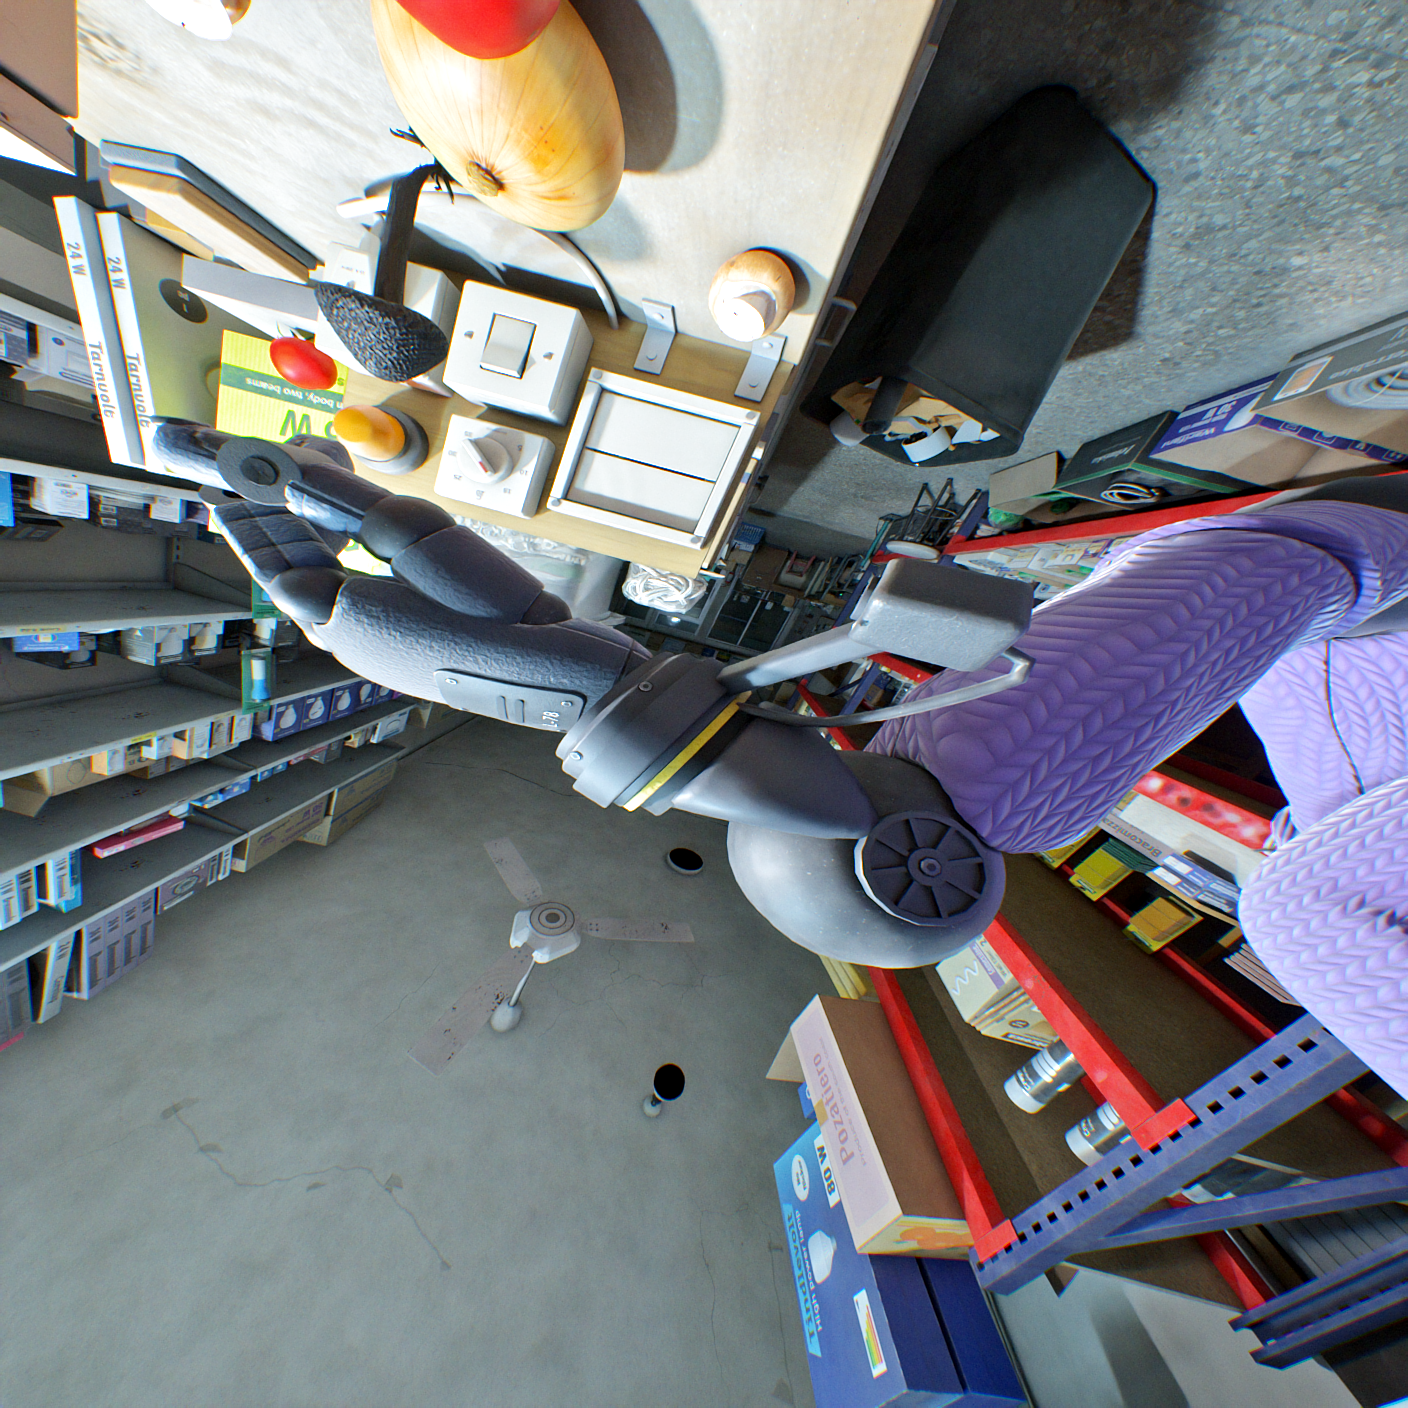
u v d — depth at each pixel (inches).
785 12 5.72
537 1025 79.00
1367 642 8.02
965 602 3.04
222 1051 64.48
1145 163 27.81
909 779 4.57
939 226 28.44
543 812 140.29
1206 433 45.33
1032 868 64.53
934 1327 35.46
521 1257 53.34
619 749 4.34
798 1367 50.85
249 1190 52.90
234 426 24.40
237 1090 60.94
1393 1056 6.40
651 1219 59.28
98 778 51.32
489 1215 55.91
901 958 4.05
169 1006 67.95
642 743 4.30
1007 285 28.40
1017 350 30.44
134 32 8.55
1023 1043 44.13
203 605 56.91
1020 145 25.80
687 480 14.81
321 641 4.86
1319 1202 28.66
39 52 5.32
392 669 4.85
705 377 14.35
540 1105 68.03
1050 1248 31.74
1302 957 7.79
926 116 28.44
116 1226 48.19
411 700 106.61
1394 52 20.86
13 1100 54.89
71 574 50.75
